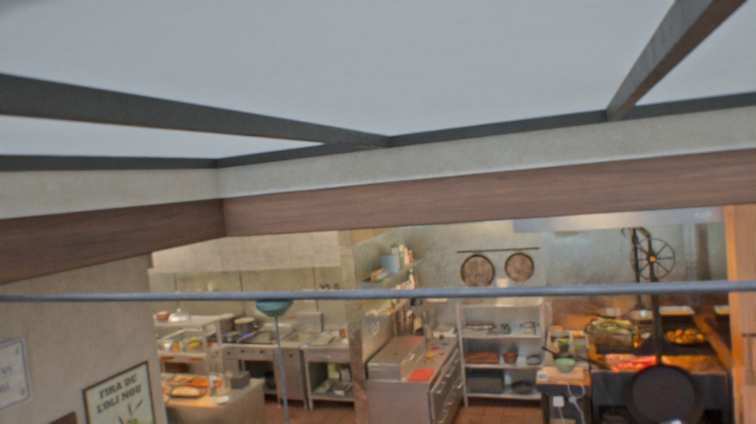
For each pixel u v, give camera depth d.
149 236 2.227
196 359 5.599
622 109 1.564
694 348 4.990
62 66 0.742
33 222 1.739
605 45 0.944
